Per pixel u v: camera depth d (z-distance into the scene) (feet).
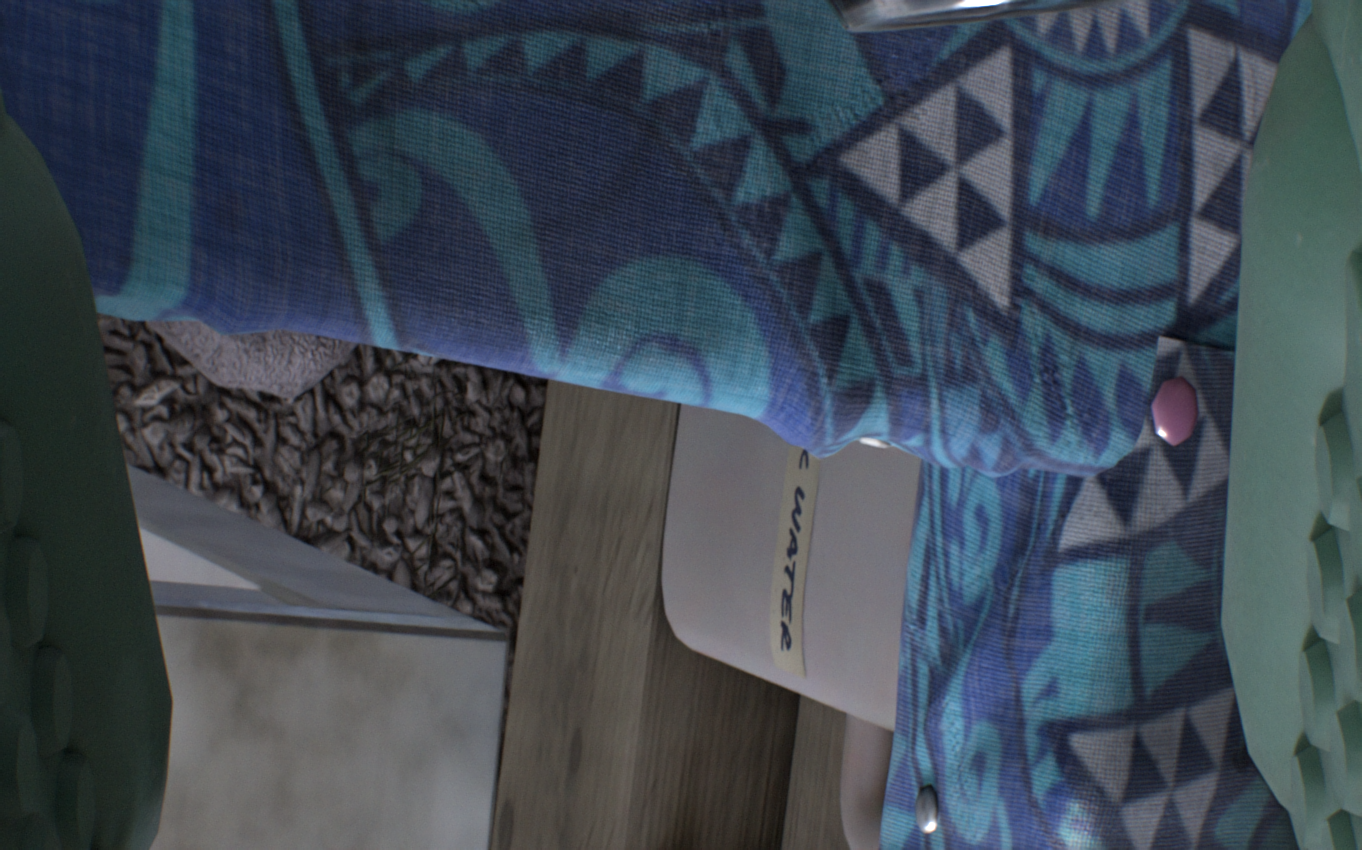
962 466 2.234
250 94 1.786
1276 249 0.350
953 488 2.240
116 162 1.752
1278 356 0.355
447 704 2.321
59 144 1.736
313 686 2.269
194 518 2.723
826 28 1.962
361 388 4.839
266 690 2.252
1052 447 2.077
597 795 4.704
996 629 2.168
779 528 4.343
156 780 0.393
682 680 4.675
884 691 4.115
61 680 0.365
